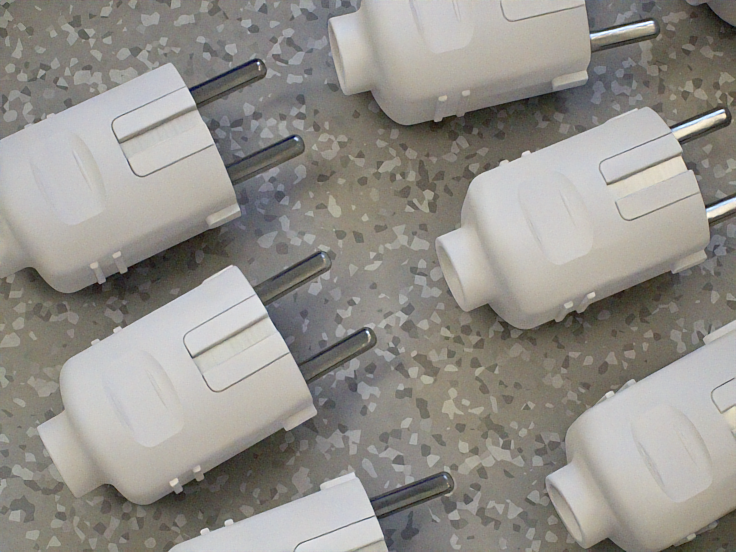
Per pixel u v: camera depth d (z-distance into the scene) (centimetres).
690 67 41.1
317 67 40.7
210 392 35.5
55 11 40.8
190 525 38.6
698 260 38.0
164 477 35.9
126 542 38.4
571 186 36.6
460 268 37.1
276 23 40.9
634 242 36.7
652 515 35.5
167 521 38.6
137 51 40.7
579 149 37.1
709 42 41.2
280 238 39.9
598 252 36.6
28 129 37.1
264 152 38.1
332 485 36.8
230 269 36.8
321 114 40.5
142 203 36.5
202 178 36.7
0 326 39.3
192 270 39.7
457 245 37.3
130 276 39.6
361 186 40.2
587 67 41.0
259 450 38.9
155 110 36.6
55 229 36.2
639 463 35.4
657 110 40.8
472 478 39.0
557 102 40.8
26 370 39.1
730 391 35.9
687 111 40.8
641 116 37.5
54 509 38.5
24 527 38.4
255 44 40.8
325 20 41.0
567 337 39.7
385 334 39.6
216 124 40.4
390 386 39.3
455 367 39.5
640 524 35.6
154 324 36.1
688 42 41.2
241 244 39.8
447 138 40.5
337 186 40.2
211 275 39.7
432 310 39.7
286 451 39.0
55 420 36.5
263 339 35.7
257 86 40.6
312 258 37.7
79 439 35.5
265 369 35.7
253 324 36.0
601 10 41.3
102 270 37.9
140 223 36.7
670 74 41.0
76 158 36.4
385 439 39.1
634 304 39.9
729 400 35.8
